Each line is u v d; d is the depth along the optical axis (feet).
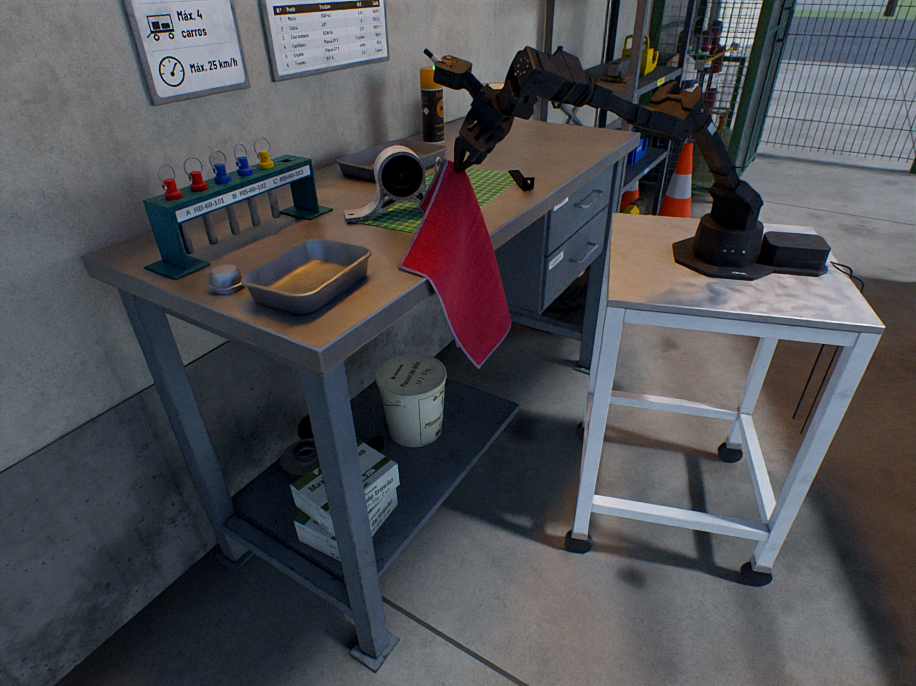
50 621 3.878
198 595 4.627
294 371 5.277
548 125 5.974
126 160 3.468
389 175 3.658
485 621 4.403
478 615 4.446
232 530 4.535
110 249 3.416
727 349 7.496
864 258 9.776
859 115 19.415
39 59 2.939
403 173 3.614
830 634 4.251
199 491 4.448
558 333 7.125
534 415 6.450
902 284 8.950
